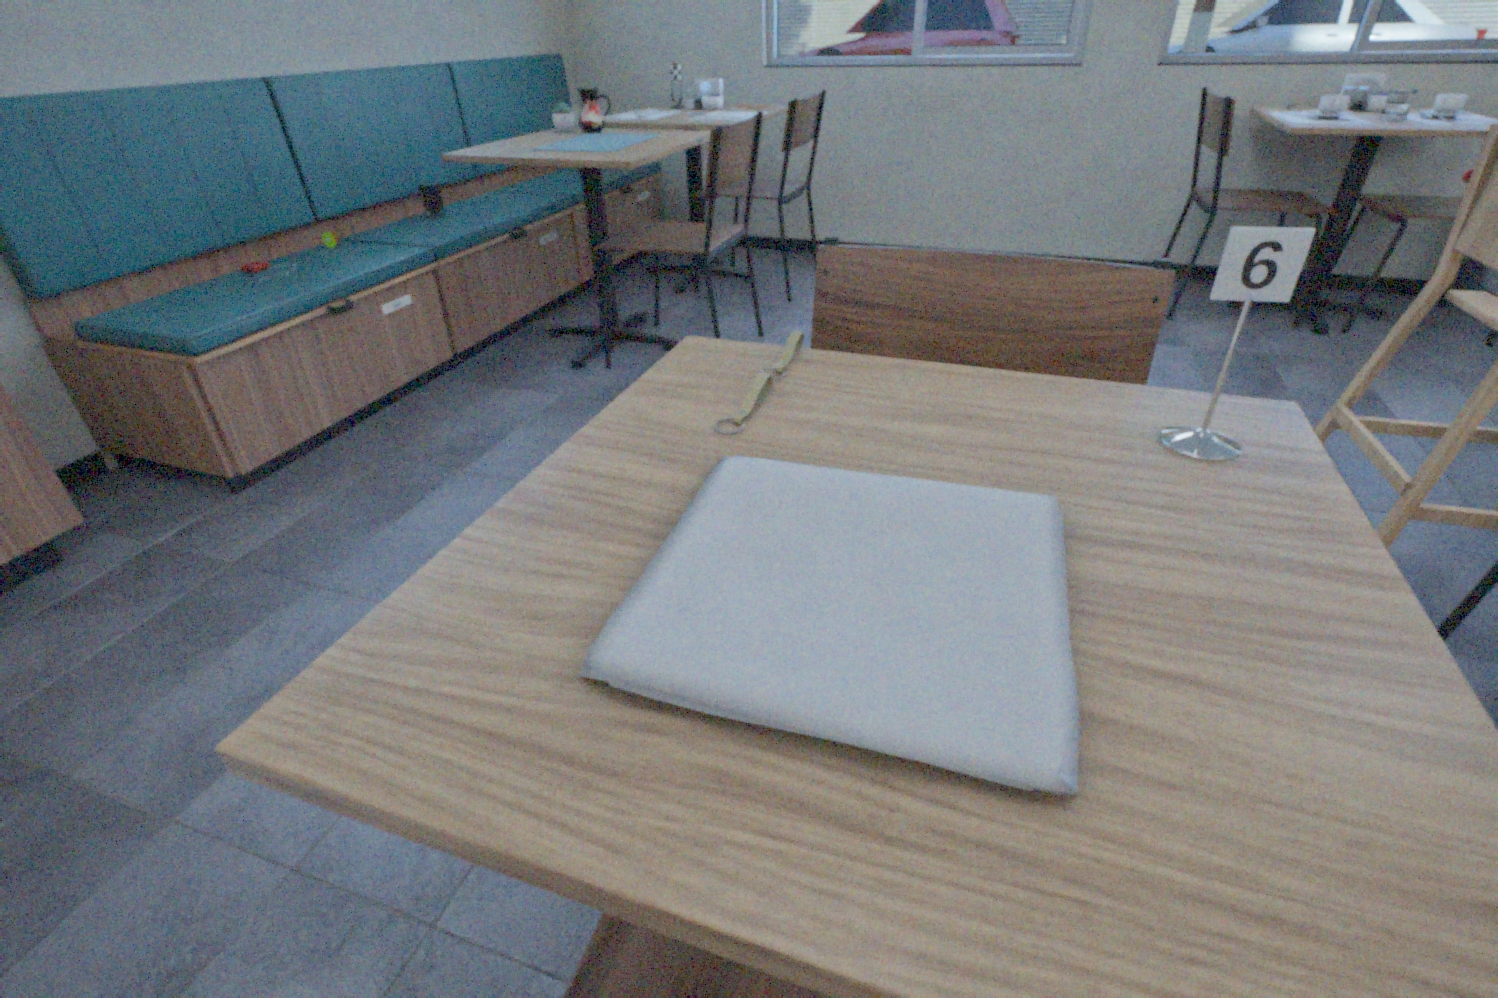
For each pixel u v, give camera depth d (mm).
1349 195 2891
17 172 1871
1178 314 3182
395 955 1045
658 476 682
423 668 484
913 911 346
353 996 1002
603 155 2363
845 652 468
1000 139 3572
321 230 2754
